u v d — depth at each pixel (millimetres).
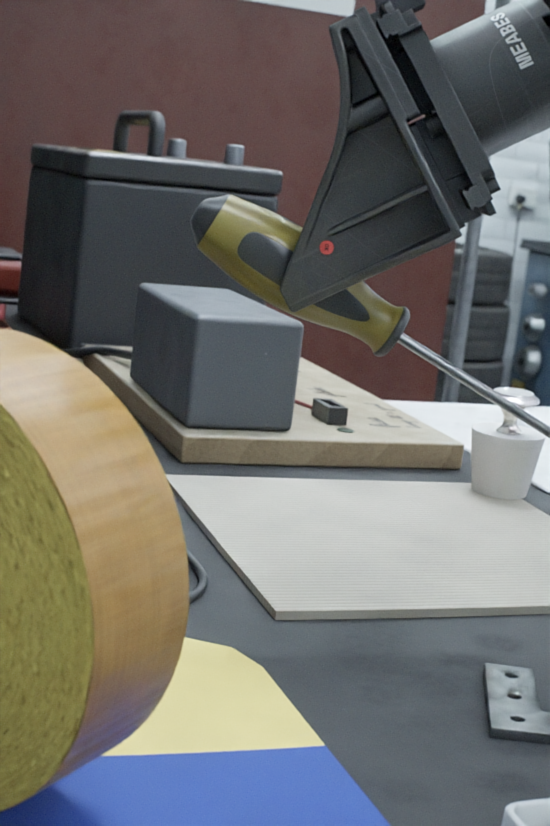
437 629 522
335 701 438
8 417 287
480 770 396
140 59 1750
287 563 572
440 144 521
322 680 456
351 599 535
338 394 928
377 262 519
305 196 1884
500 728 420
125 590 294
